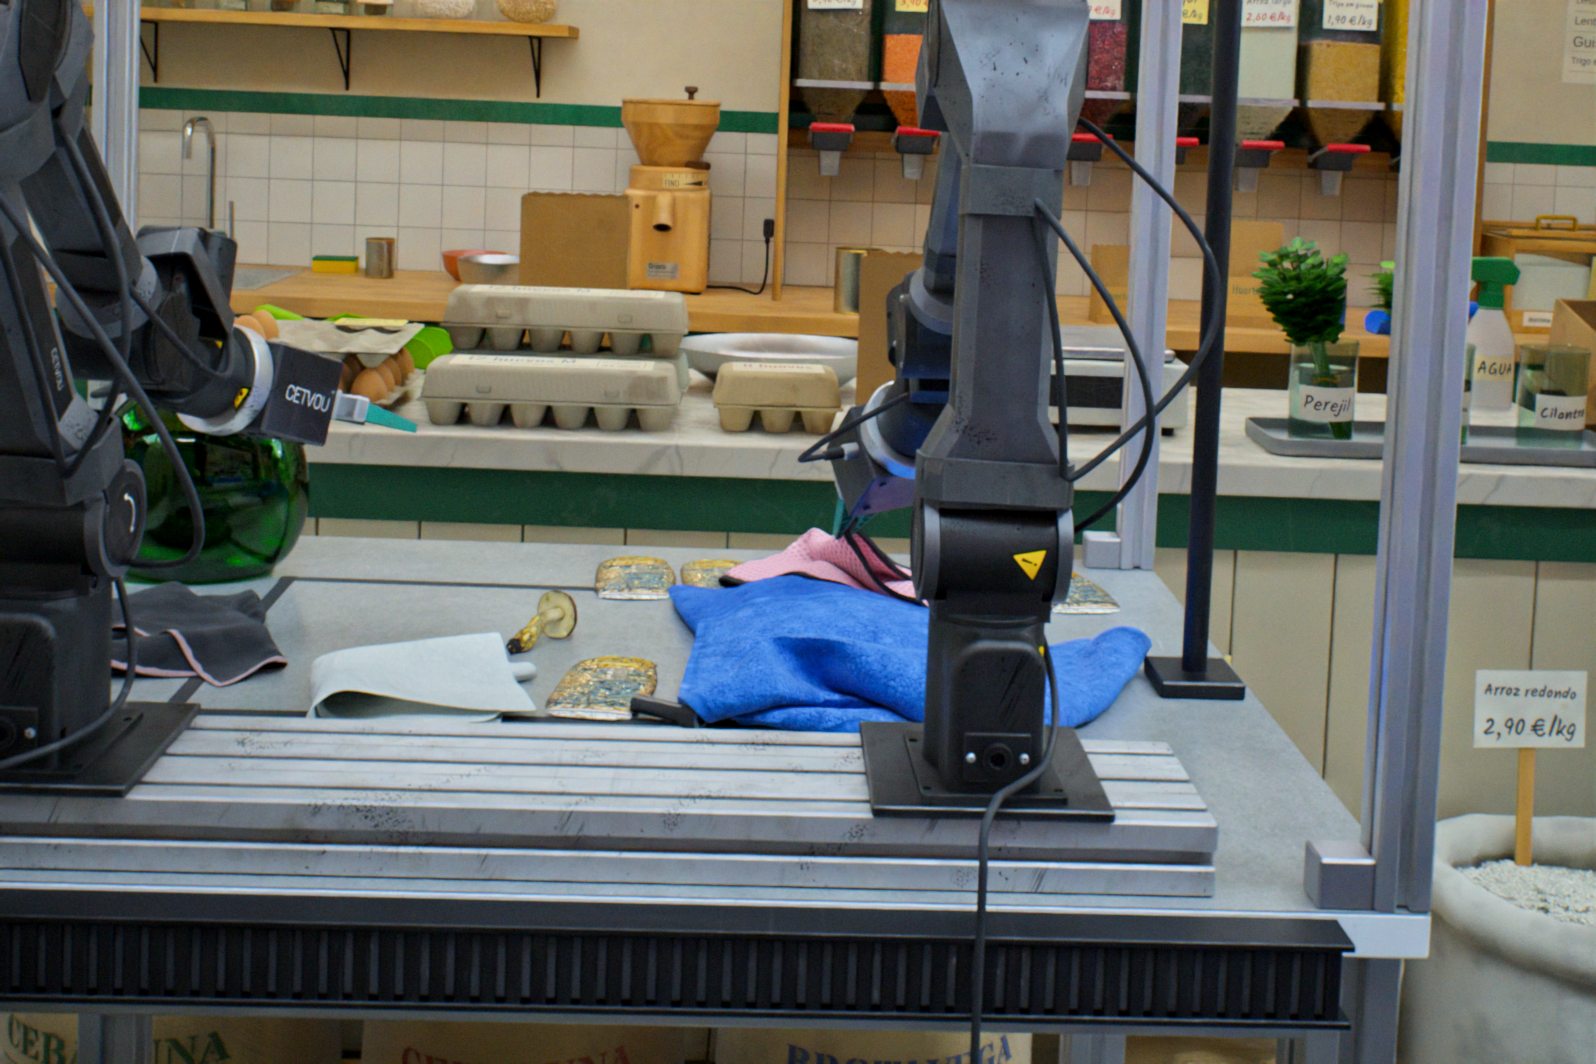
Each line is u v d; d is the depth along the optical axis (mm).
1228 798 1094
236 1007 938
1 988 893
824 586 1356
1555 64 4249
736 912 924
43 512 952
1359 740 2186
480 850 941
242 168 4203
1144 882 954
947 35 971
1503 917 1824
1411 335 929
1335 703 2182
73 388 945
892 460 1277
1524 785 2045
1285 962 915
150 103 4187
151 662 1232
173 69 4190
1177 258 4257
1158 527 2144
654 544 2156
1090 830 951
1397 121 4011
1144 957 913
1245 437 2275
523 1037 1772
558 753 1014
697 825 943
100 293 1029
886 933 908
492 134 4209
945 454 972
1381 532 959
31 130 854
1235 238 3774
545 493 2128
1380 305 2273
